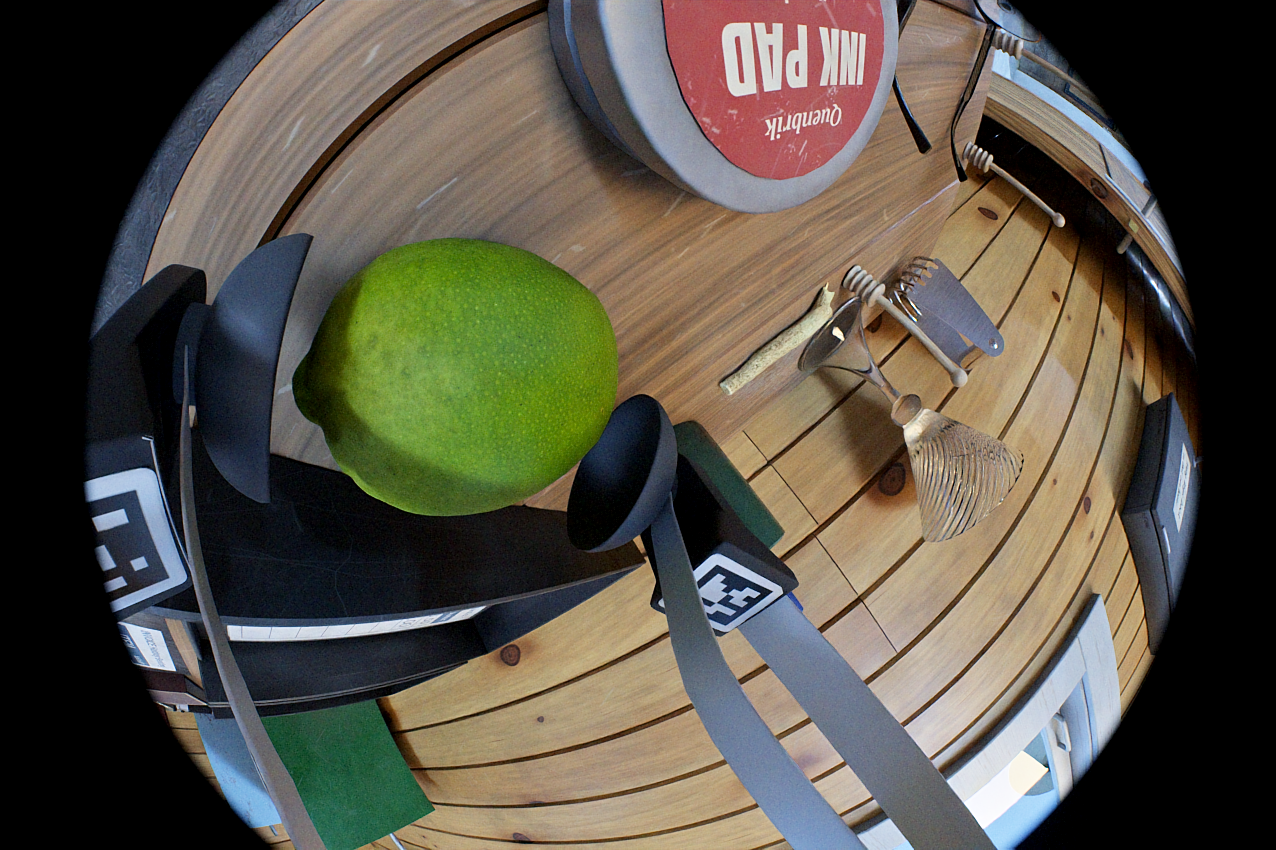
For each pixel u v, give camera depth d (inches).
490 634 12.63
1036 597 6.12
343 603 2.31
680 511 2.99
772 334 7.67
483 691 12.72
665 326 5.22
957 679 6.73
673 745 9.64
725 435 12.12
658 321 5.03
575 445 2.24
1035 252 9.54
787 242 5.05
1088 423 6.52
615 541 2.42
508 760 11.11
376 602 2.72
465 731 12.08
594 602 12.82
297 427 2.48
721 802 7.87
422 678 12.74
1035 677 4.49
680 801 8.34
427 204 1.99
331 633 6.00
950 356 10.21
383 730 11.56
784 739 8.48
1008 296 10.11
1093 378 6.60
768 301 6.33
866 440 11.43
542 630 13.04
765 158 2.13
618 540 2.43
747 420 12.29
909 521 9.89
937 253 12.34
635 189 2.99
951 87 2.53
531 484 2.14
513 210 2.51
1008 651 5.95
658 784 9.05
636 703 10.78
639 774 9.38
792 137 2.02
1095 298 6.67
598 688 11.43
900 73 2.28
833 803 6.25
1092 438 6.22
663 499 2.53
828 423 12.16
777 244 4.96
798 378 12.05
